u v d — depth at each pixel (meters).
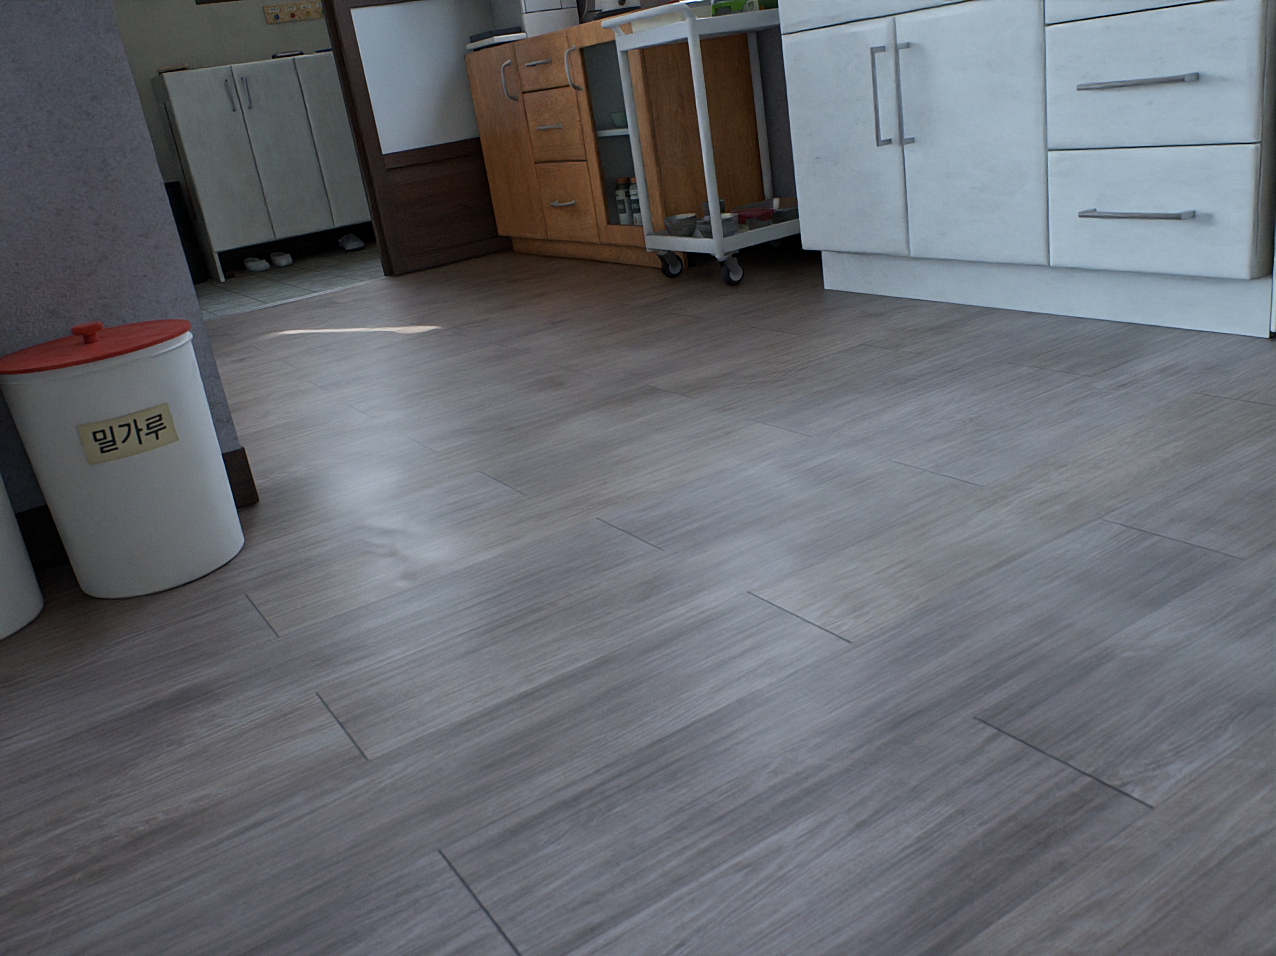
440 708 1.198
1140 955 0.748
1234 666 1.047
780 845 0.908
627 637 1.285
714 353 2.485
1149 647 1.099
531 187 4.169
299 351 3.269
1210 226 1.929
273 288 4.708
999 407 1.845
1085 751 0.962
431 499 1.846
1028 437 1.694
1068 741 0.978
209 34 5.270
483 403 2.382
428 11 4.306
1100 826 0.871
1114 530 1.353
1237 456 1.506
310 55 5.201
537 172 4.091
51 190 1.703
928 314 2.522
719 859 0.903
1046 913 0.796
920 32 2.335
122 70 1.719
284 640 1.419
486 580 1.500
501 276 4.045
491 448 2.065
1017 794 0.922
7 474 1.757
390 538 1.705
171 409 1.598
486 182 4.587
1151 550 1.290
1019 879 0.831
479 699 1.204
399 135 4.352
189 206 5.316
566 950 0.834
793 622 1.259
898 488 1.583
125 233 1.771
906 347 2.286
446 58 4.384
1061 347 2.117
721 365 2.377
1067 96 2.087
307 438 2.332
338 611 1.478
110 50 1.705
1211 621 1.127
